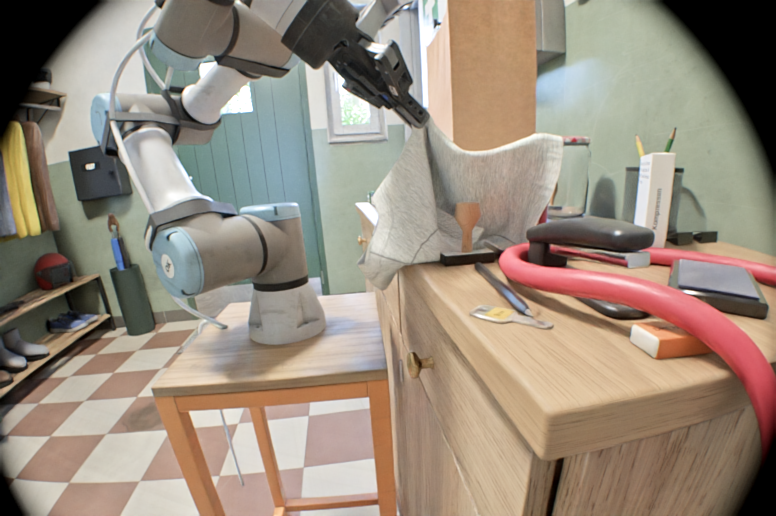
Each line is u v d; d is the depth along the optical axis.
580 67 0.678
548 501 0.210
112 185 2.210
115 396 1.732
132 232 2.467
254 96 2.283
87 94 2.116
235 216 0.496
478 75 0.415
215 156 2.376
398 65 0.335
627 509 0.195
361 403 1.589
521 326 0.225
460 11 0.390
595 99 0.654
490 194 0.381
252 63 0.411
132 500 1.102
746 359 0.144
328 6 0.304
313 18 0.305
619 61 0.571
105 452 1.329
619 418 0.151
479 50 0.406
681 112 0.470
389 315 0.798
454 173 0.385
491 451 0.255
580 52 0.668
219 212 0.464
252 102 2.292
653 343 0.174
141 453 1.328
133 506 1.078
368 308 0.679
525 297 0.275
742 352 0.146
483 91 0.421
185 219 0.426
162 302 2.664
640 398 0.150
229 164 2.406
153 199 0.440
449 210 0.442
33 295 2.032
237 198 2.487
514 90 0.421
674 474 0.191
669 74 0.473
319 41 0.320
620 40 0.555
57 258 2.128
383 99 0.391
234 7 0.348
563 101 0.755
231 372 0.476
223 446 1.365
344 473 1.209
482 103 0.426
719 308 0.220
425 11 1.164
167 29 0.318
